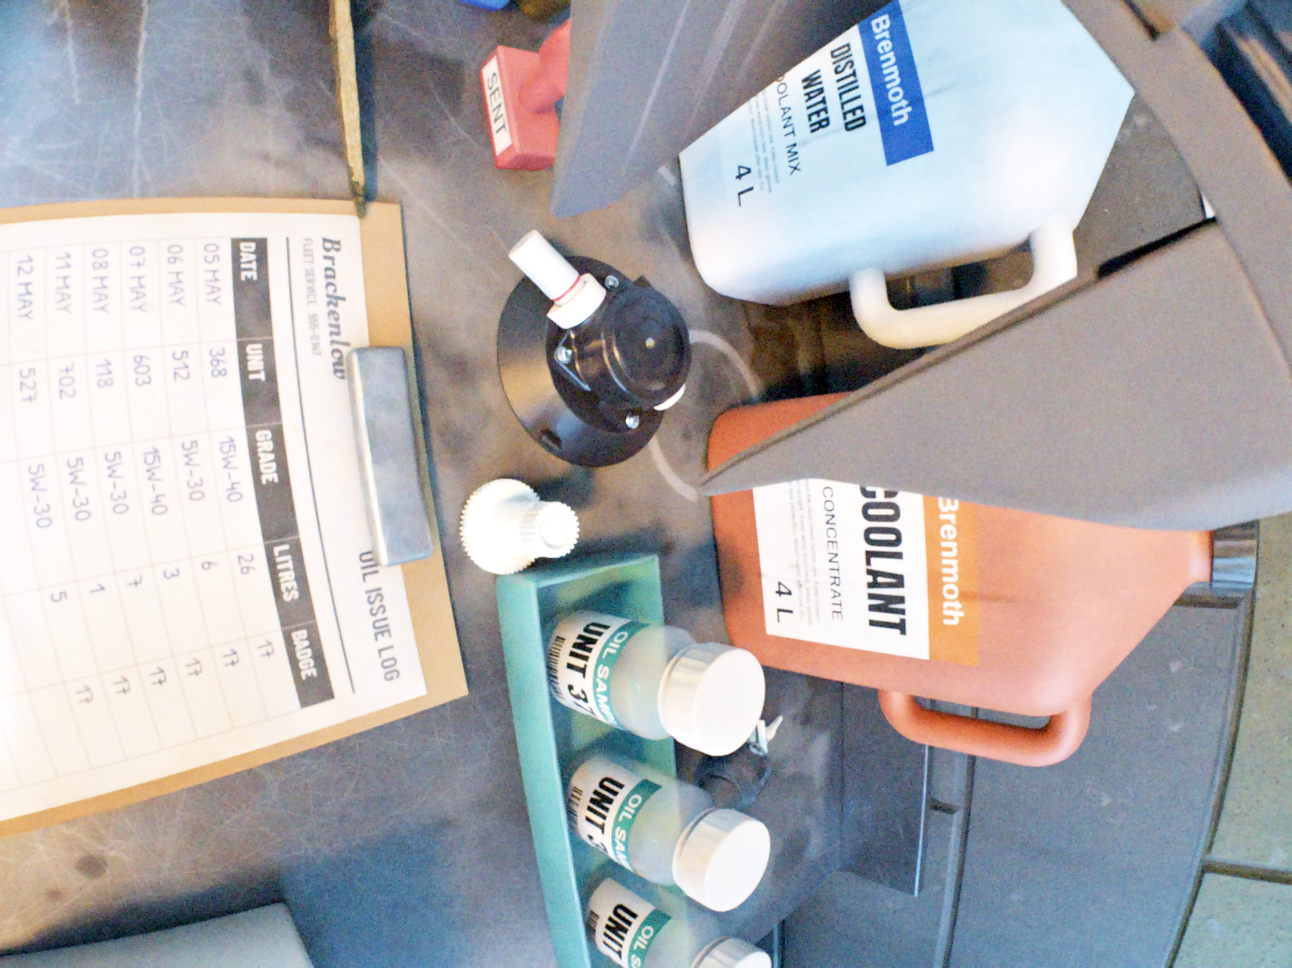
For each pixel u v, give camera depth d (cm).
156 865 17.8
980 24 21.6
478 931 27.2
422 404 26.3
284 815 21.6
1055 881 38.8
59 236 15.7
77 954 14.4
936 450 5.4
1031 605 24.3
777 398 43.4
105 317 17.2
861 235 29.4
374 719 24.2
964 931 44.9
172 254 18.6
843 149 28.1
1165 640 33.1
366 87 23.7
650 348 29.2
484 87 27.5
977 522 25.7
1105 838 36.0
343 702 23.2
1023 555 24.3
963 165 24.0
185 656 19.2
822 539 32.2
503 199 28.8
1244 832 28.0
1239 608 29.4
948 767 46.1
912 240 28.5
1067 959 37.4
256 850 20.6
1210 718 30.6
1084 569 22.7
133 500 18.1
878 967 51.9
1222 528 20.2
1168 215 29.8
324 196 22.9
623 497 33.9
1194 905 30.1
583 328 27.9
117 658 17.5
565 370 28.4
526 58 26.6
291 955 17.7
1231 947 27.2
